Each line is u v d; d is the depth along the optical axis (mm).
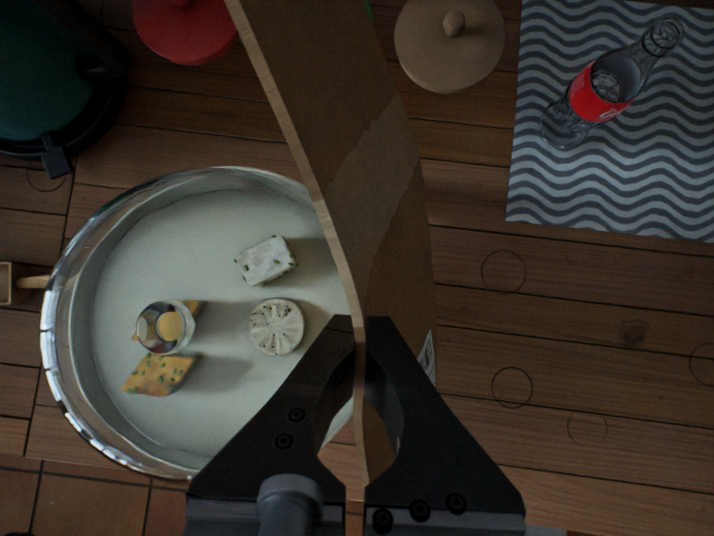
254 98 505
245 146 501
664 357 474
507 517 116
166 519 1344
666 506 462
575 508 464
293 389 149
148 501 1352
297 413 140
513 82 500
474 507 117
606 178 489
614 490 465
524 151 493
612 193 487
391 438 160
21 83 407
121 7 516
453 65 367
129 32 514
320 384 151
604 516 463
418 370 157
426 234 322
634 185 488
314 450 130
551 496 465
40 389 485
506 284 483
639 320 477
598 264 483
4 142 492
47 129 462
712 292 478
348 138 202
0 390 485
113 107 493
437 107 500
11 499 1358
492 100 499
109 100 484
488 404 474
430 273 318
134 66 510
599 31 501
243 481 122
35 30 398
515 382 475
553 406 472
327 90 189
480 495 120
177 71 509
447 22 350
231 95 506
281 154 499
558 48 501
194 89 507
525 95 497
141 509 1348
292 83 149
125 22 515
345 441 474
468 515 116
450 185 493
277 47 145
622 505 463
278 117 138
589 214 486
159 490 1351
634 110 494
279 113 137
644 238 484
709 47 497
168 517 1344
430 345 308
